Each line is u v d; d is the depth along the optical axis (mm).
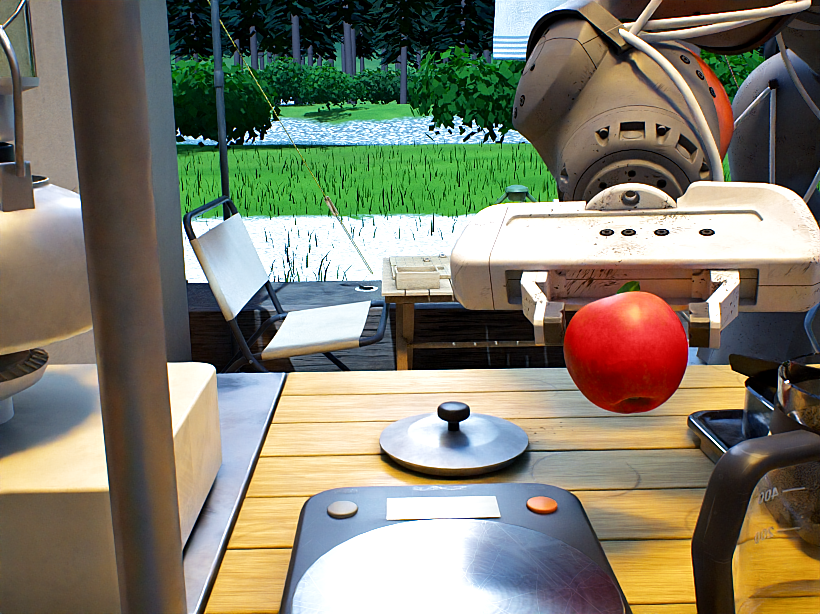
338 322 2730
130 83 183
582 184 558
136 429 198
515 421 632
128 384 196
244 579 430
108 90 181
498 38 2673
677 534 469
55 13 1823
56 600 381
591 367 423
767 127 1070
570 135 585
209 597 426
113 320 192
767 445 313
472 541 404
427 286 2534
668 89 580
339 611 350
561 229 507
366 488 479
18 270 380
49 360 1769
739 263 455
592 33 599
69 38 180
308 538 426
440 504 459
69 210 414
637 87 579
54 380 510
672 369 420
